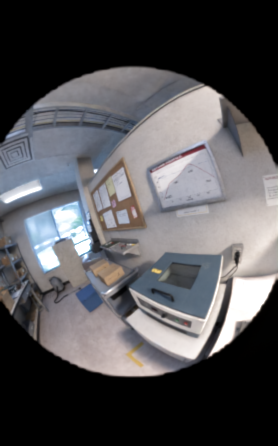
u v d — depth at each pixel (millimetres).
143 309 447
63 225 2639
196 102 219
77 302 1581
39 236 2084
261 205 212
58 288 1915
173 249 733
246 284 261
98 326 976
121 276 1019
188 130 363
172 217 660
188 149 413
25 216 1821
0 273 578
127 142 695
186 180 503
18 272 1188
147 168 655
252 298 157
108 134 1179
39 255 2009
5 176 562
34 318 682
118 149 795
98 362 324
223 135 242
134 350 538
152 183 672
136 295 423
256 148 129
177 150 468
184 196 547
